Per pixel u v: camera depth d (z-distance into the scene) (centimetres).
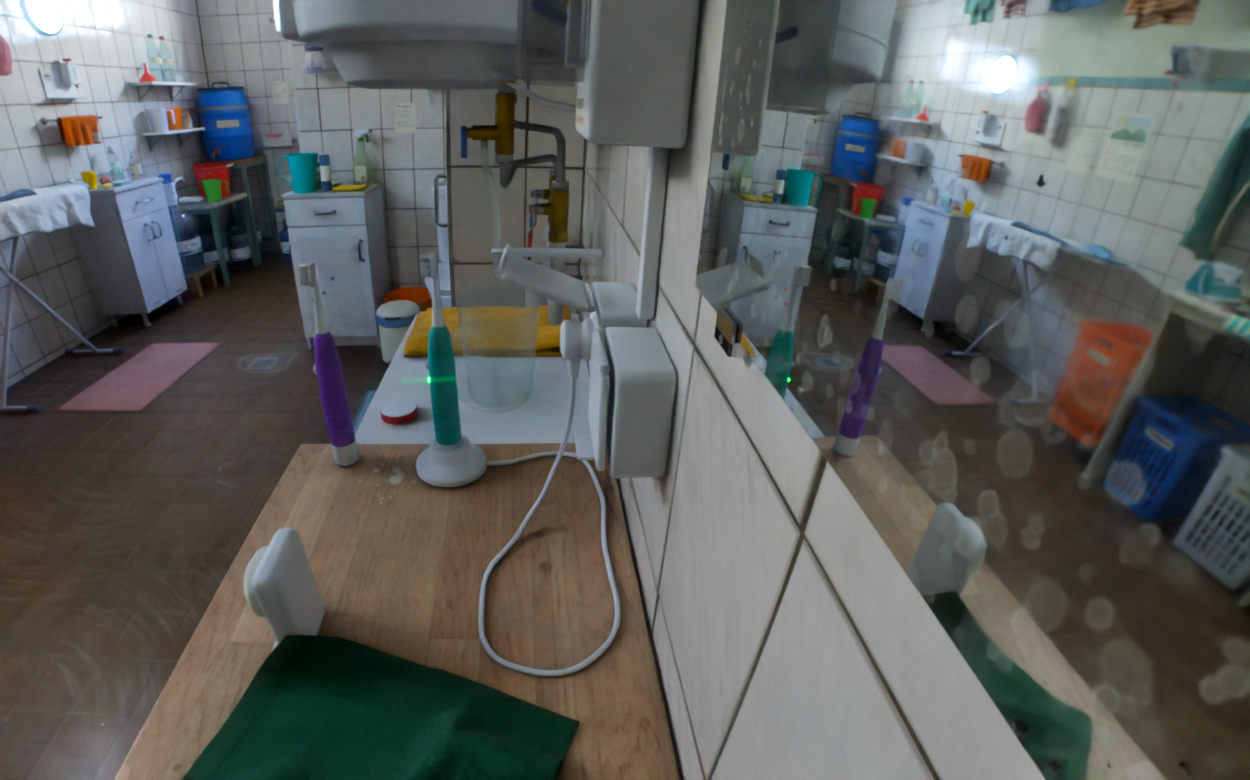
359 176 254.0
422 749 32.8
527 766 31.6
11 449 175.1
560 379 91.9
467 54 61.5
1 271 191.1
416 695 36.4
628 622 45.1
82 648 112.1
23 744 90.3
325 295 257.9
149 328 283.8
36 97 218.2
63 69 229.1
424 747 32.9
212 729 32.1
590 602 46.7
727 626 26.4
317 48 220.9
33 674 103.7
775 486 21.5
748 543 24.0
